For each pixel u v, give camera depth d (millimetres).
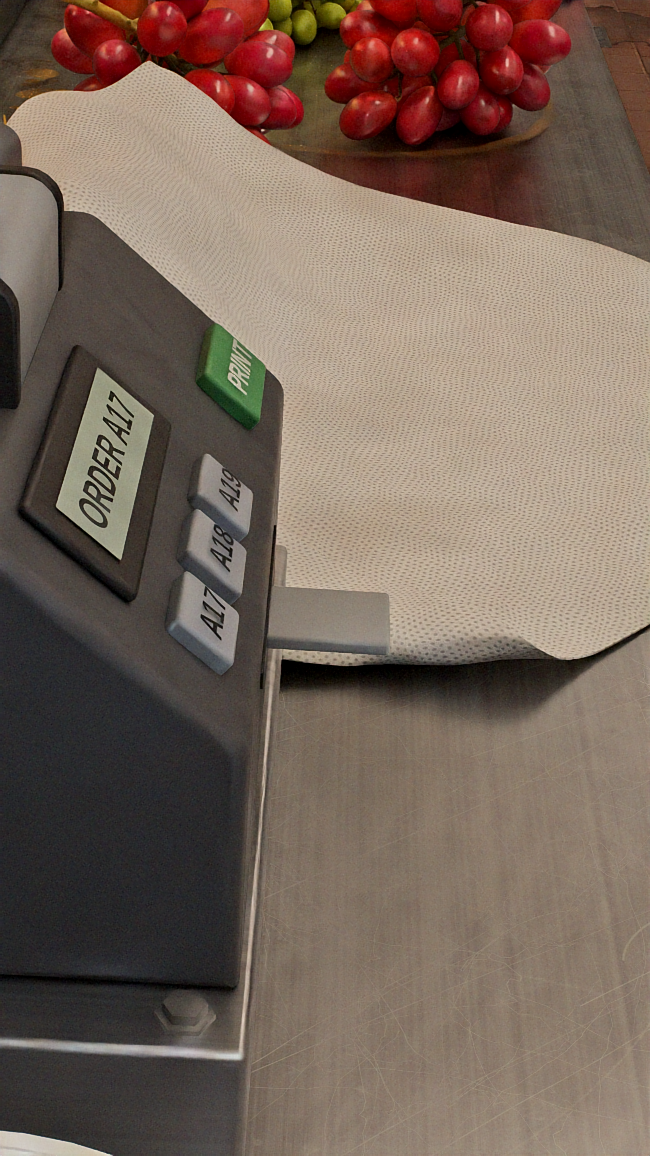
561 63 1229
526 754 567
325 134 1072
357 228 897
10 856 388
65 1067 391
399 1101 444
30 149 824
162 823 384
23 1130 399
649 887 517
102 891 391
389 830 532
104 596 375
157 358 473
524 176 1029
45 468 385
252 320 790
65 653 366
